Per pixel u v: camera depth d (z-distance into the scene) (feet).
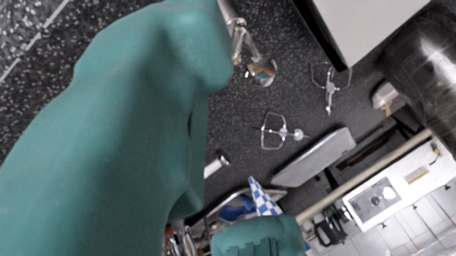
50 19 0.567
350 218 7.014
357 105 1.971
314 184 8.363
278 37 0.961
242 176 1.943
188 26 0.164
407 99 1.445
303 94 1.406
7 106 0.665
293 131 1.674
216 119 1.181
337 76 1.438
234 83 1.044
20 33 0.572
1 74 0.606
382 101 2.110
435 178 5.392
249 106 1.233
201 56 0.173
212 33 0.171
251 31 0.874
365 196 5.846
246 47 0.920
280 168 2.195
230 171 1.750
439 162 5.411
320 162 2.499
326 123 1.944
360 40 0.910
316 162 2.421
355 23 0.815
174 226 1.776
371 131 6.201
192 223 2.146
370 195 5.810
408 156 5.649
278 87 1.228
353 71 1.487
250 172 1.961
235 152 1.555
